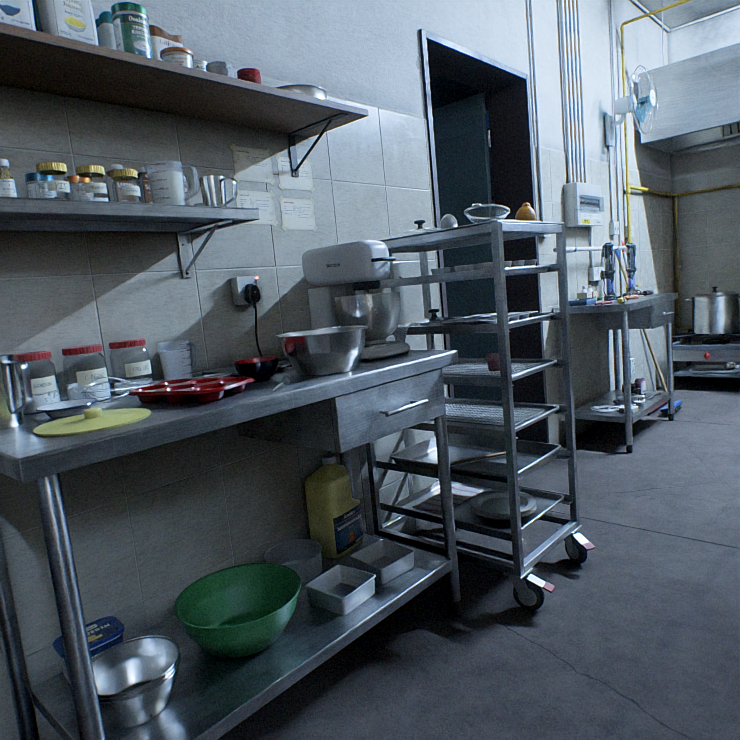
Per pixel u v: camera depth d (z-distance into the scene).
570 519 2.149
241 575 1.644
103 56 1.244
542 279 3.354
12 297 1.371
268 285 1.919
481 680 1.552
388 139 2.344
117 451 1.009
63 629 0.990
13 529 1.382
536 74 3.264
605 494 2.744
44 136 1.415
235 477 1.839
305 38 2.022
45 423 1.178
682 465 3.034
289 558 1.909
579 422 3.775
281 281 1.958
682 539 2.230
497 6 2.946
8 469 0.941
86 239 1.492
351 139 2.189
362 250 1.685
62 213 1.207
